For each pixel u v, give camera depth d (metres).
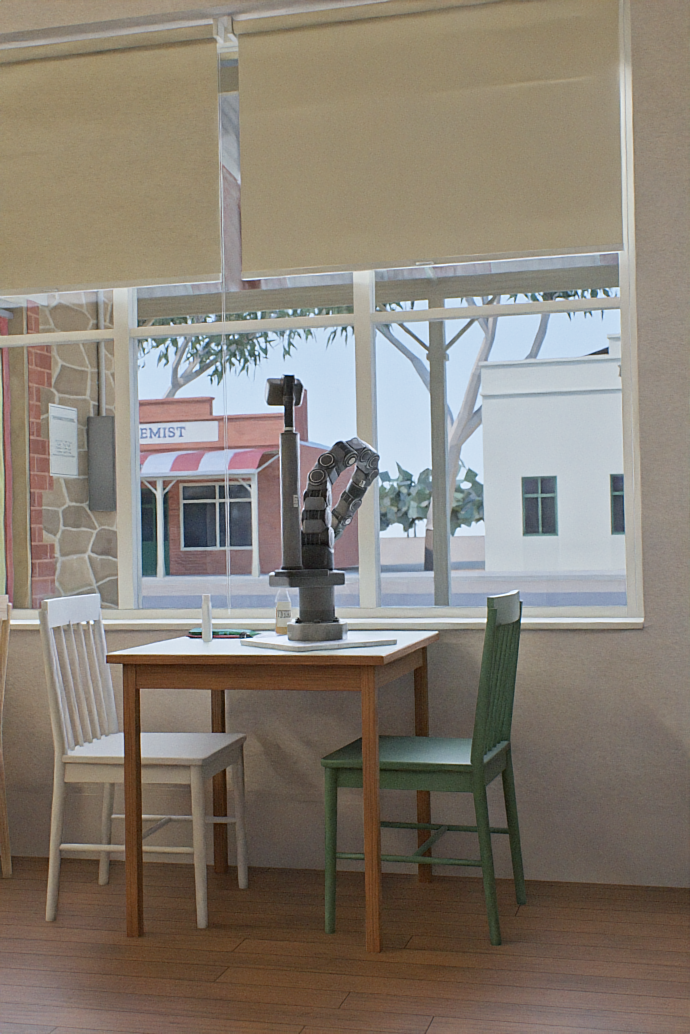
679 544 3.798
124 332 4.427
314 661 3.259
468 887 3.820
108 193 4.382
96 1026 2.799
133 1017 2.845
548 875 3.877
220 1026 2.782
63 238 4.422
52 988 3.041
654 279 3.825
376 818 3.248
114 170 4.378
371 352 4.215
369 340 4.208
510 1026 2.749
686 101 3.807
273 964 3.173
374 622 4.009
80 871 4.099
